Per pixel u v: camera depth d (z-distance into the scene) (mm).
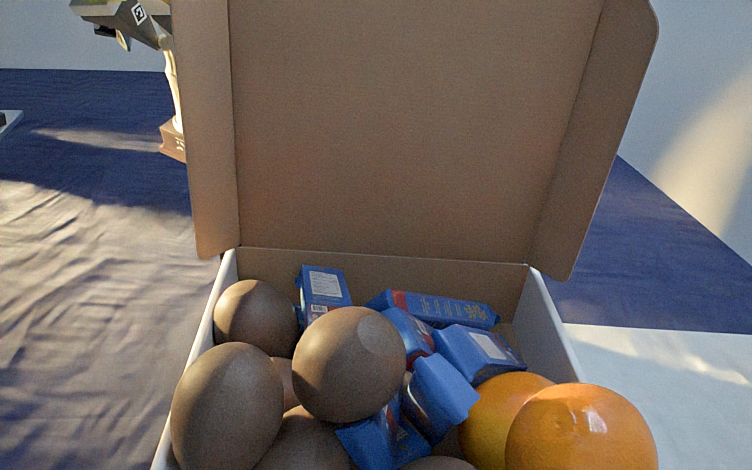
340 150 457
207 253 475
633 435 295
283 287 534
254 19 396
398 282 533
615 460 286
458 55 411
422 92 428
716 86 742
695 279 653
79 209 679
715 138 745
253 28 400
